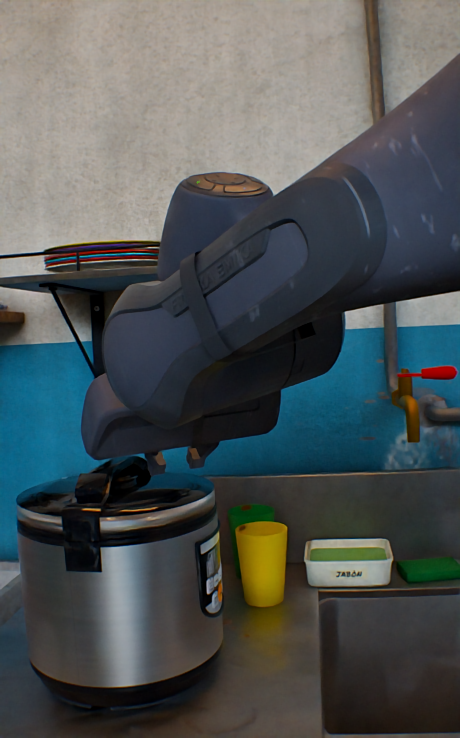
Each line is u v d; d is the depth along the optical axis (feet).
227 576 3.767
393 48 3.791
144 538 2.328
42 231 4.097
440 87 0.934
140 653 2.330
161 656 2.359
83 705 2.398
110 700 2.345
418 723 3.435
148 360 1.383
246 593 3.340
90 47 4.009
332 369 3.922
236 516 3.647
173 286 1.298
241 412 2.202
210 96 3.935
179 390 1.372
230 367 1.439
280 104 3.887
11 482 4.196
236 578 3.728
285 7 3.856
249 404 2.202
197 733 2.215
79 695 2.364
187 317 1.280
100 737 2.205
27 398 4.157
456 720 3.409
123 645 2.316
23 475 4.184
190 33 3.931
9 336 4.153
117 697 2.341
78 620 2.321
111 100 4.008
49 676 2.403
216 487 3.960
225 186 1.636
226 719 2.297
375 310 3.877
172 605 2.381
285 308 1.098
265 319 1.135
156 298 1.346
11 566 4.103
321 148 3.871
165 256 1.758
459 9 3.733
